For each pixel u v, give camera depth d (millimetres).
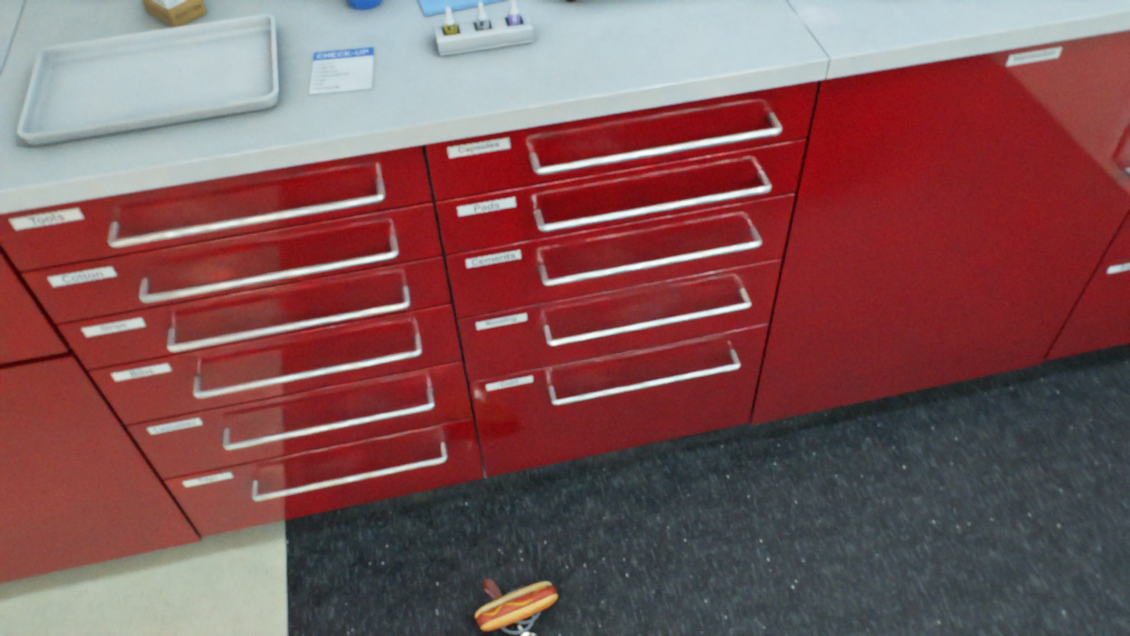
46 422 1287
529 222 1213
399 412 1394
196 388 1271
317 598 1622
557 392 1503
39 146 1043
